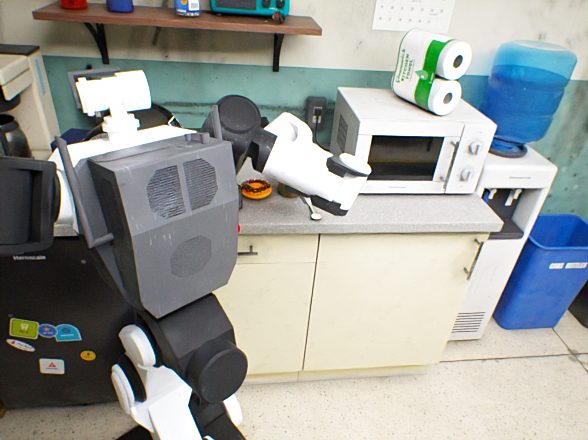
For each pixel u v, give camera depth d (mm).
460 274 1580
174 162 655
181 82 1642
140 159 651
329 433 1724
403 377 1975
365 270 1510
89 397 1688
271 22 1394
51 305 1410
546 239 2267
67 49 1530
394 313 1653
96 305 1433
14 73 1235
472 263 1503
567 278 2084
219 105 846
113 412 1729
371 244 1448
